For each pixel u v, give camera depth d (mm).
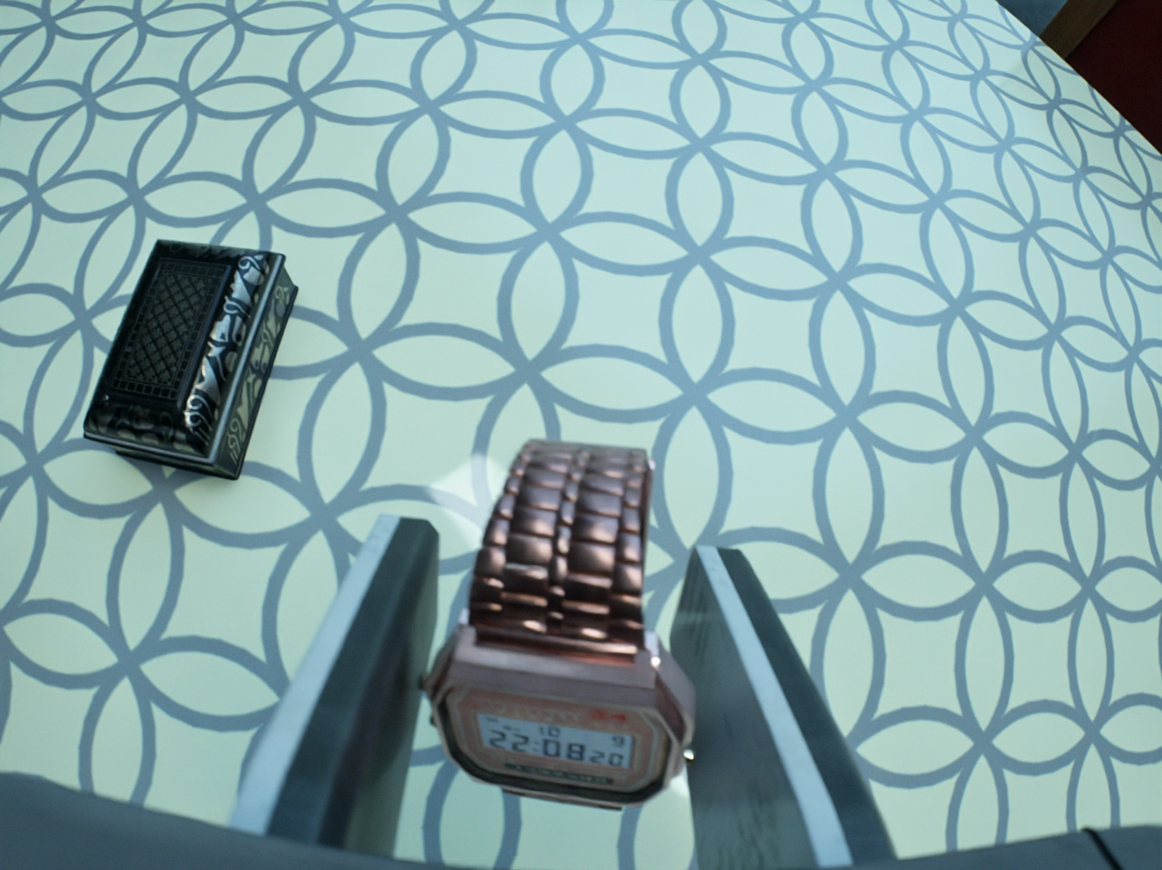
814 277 273
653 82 301
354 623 67
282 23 294
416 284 250
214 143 263
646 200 275
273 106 273
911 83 331
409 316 245
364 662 61
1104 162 340
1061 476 256
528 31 305
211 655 196
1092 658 230
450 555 218
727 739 71
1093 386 276
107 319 230
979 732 215
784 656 71
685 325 257
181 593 202
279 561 210
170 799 178
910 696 218
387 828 62
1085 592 239
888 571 233
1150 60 422
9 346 221
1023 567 240
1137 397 278
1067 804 208
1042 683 224
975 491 248
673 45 313
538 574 66
